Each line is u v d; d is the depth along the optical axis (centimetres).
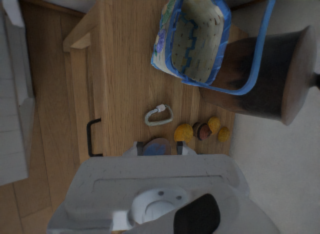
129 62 32.3
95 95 45.0
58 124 94.8
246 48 36.8
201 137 50.3
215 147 67.8
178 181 16.4
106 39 28.3
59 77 90.3
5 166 21.6
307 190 57.2
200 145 58.8
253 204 8.5
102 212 13.2
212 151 66.7
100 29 28.1
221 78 40.3
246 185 15.1
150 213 14.6
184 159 19.3
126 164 18.2
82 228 12.9
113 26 28.7
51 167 97.0
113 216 13.5
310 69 32.2
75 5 77.7
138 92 35.3
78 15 88.8
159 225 9.1
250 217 7.4
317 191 55.1
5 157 21.4
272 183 66.1
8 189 85.2
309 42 30.2
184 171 17.4
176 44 39.5
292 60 28.6
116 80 31.2
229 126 73.2
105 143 33.3
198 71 37.9
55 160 97.7
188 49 40.4
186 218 8.6
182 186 15.8
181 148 23.6
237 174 16.6
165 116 42.8
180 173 17.1
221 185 8.5
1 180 21.6
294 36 31.3
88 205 13.4
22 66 68.6
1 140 20.8
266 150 66.5
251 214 7.5
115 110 32.4
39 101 86.3
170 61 26.1
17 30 65.3
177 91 44.0
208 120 59.0
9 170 22.0
